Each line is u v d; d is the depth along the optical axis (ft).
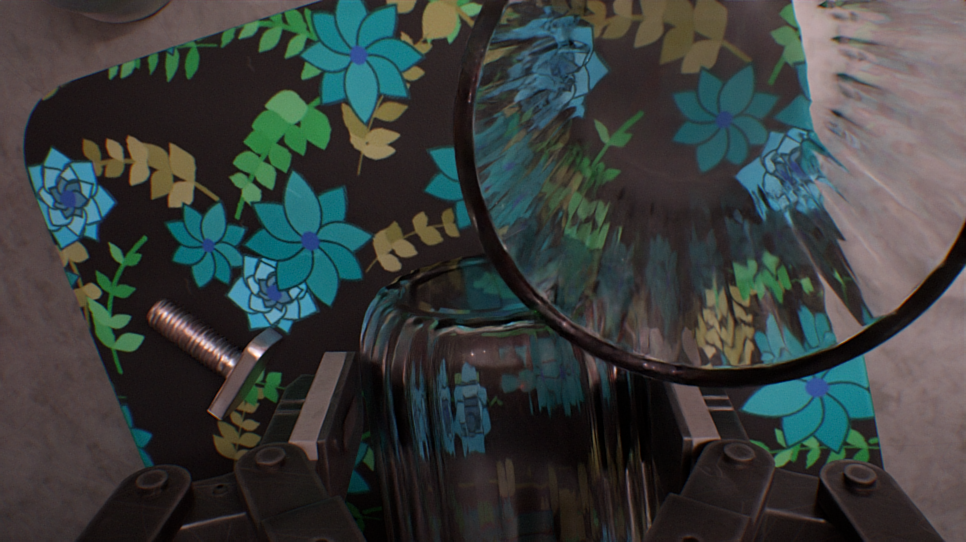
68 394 0.855
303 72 0.703
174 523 0.441
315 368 0.782
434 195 0.711
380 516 0.814
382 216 0.725
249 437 0.818
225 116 0.728
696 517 0.405
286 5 0.696
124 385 0.830
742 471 0.464
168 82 0.729
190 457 0.839
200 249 0.770
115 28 0.731
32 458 0.890
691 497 0.444
